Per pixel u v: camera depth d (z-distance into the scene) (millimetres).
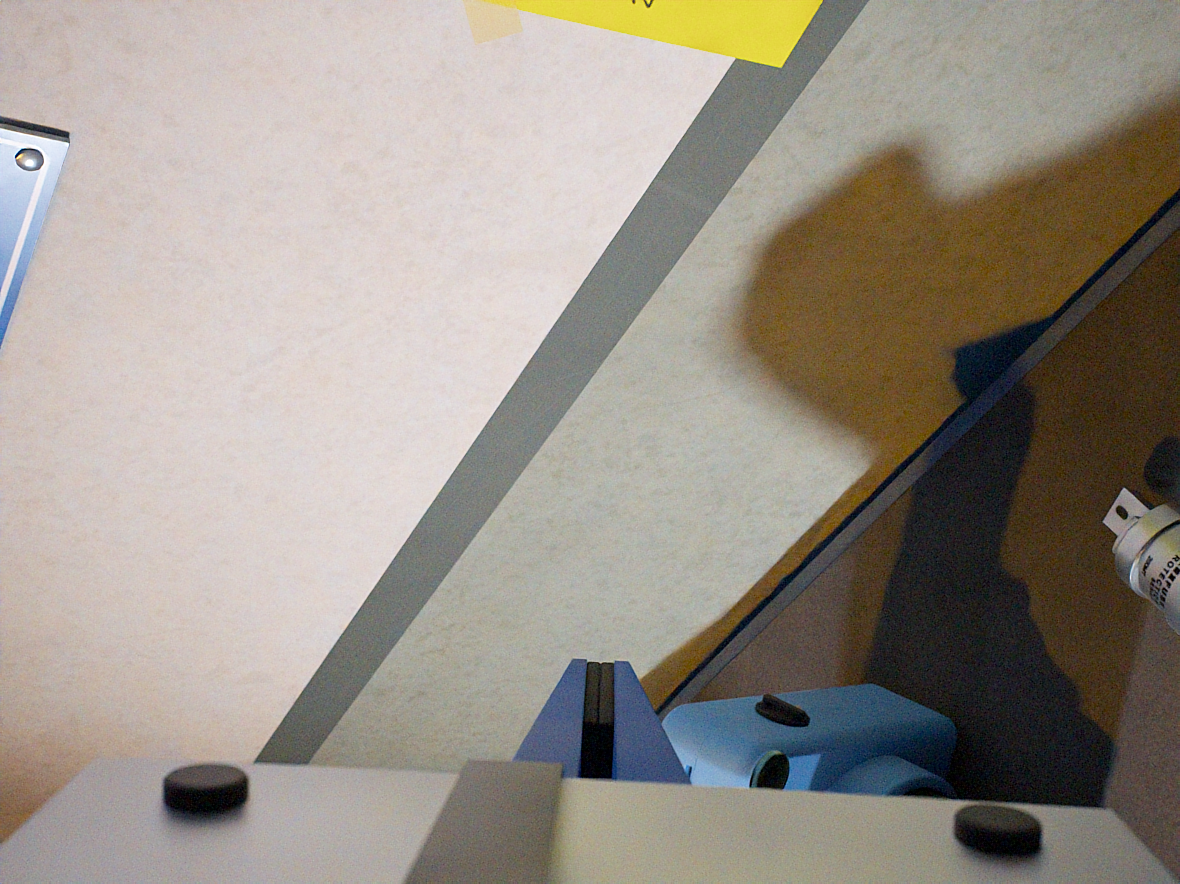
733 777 455
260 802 115
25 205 415
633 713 197
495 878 85
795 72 436
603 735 204
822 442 586
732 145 453
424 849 91
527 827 99
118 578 563
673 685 721
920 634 560
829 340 536
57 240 430
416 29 398
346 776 121
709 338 522
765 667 636
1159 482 479
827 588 608
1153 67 464
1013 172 488
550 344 507
